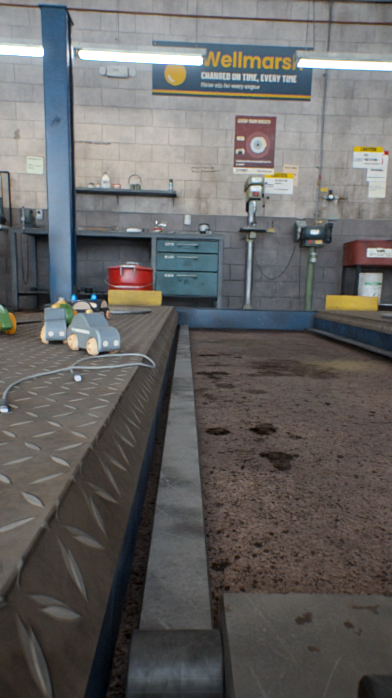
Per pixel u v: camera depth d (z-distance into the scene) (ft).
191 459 2.242
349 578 1.586
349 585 1.549
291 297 18.857
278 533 1.859
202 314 10.659
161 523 1.629
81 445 1.243
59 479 1.024
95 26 17.142
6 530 0.810
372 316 8.539
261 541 1.797
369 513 2.052
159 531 1.576
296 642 0.908
